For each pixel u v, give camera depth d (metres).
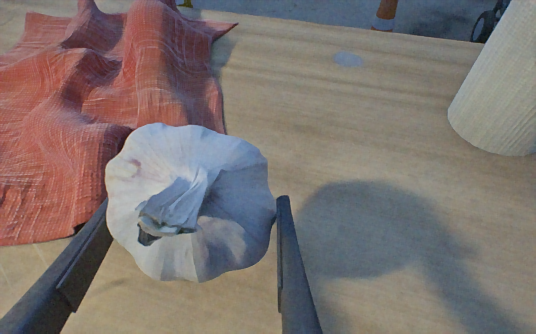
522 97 0.178
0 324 0.076
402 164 0.206
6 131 0.230
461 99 0.215
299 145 0.218
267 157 0.212
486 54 0.190
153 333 0.145
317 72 0.271
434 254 0.167
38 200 0.191
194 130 0.102
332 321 0.147
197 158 0.091
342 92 0.253
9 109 0.243
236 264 0.100
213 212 0.090
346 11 2.128
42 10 0.355
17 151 0.216
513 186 0.193
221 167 0.091
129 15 0.243
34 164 0.208
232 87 0.260
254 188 0.099
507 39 0.173
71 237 0.177
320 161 0.209
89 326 0.148
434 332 0.144
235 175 0.093
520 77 0.173
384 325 0.146
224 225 0.092
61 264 0.090
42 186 0.197
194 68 0.260
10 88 0.259
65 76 0.235
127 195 0.091
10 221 0.182
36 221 0.182
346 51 0.291
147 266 0.093
